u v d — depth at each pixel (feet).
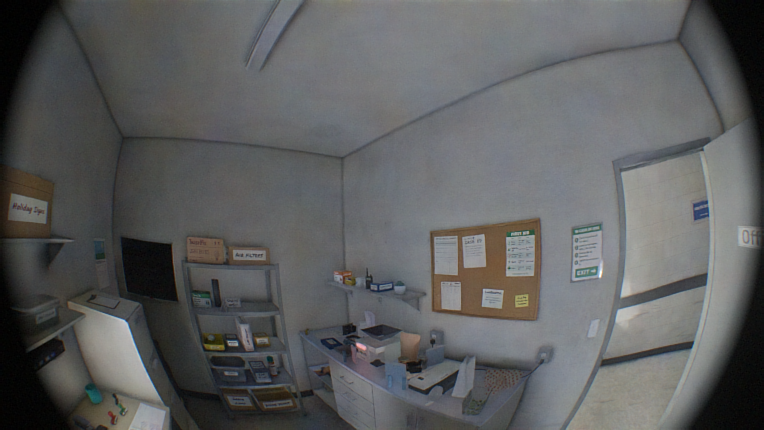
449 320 5.379
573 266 3.268
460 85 4.924
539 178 4.025
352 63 4.180
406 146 6.938
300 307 7.700
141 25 1.069
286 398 5.421
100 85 1.291
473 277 5.004
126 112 3.005
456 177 5.608
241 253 5.817
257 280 7.000
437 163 6.063
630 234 4.491
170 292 4.929
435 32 3.318
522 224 4.241
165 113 4.152
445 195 5.830
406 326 6.444
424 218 6.294
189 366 4.438
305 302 7.845
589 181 3.136
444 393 3.497
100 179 2.541
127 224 4.117
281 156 8.112
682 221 1.878
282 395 5.559
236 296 6.446
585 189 3.210
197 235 5.988
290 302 7.526
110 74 1.355
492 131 4.879
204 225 6.192
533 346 3.563
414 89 5.172
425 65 4.284
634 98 1.890
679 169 2.025
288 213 8.023
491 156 4.904
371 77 4.685
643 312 2.942
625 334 3.411
